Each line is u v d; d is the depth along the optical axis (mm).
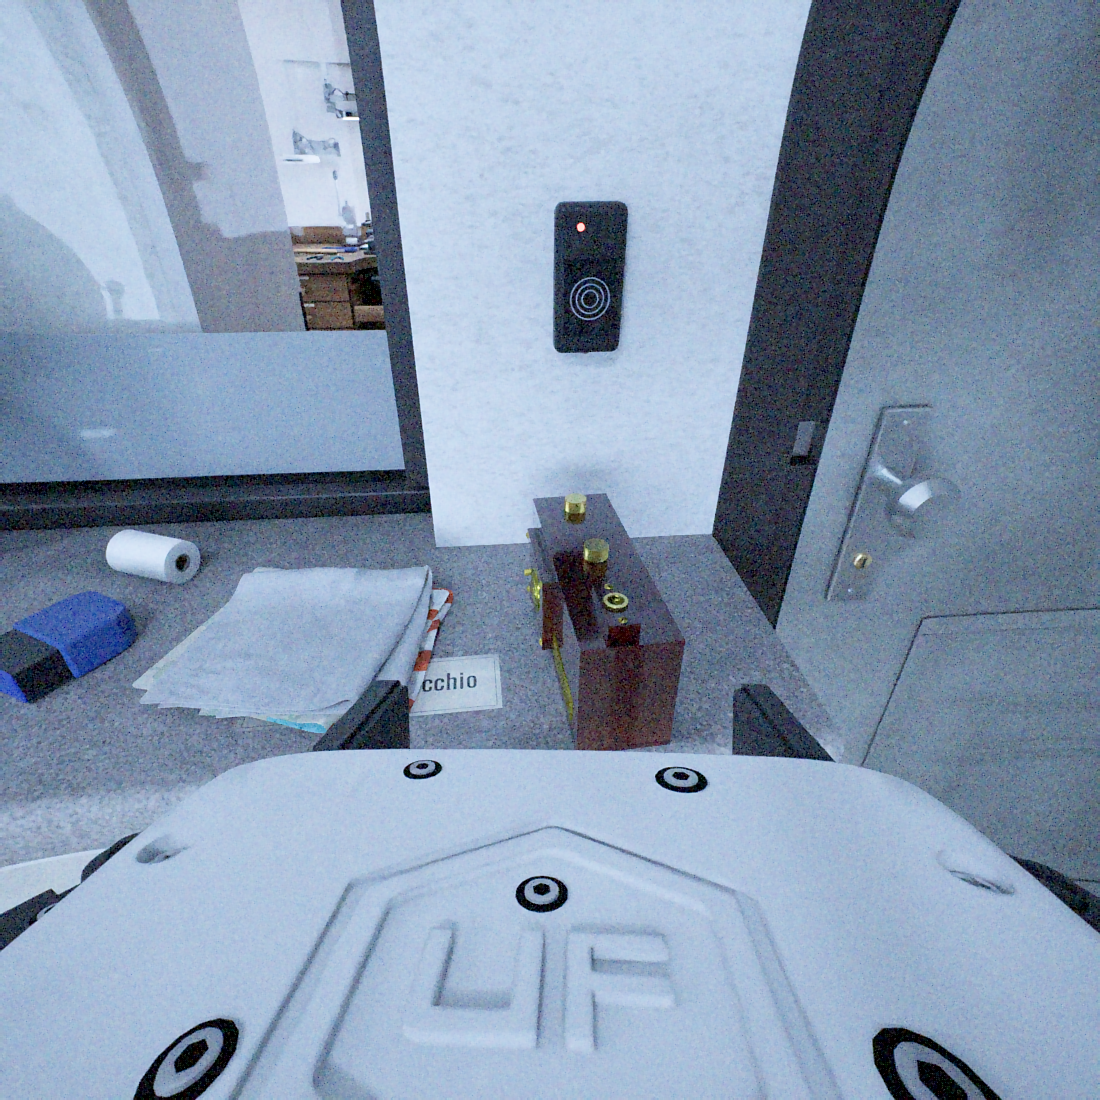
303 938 53
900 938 53
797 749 113
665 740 367
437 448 503
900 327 490
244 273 712
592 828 67
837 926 54
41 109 510
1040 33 409
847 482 560
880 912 56
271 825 70
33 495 581
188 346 554
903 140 427
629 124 400
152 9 574
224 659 416
